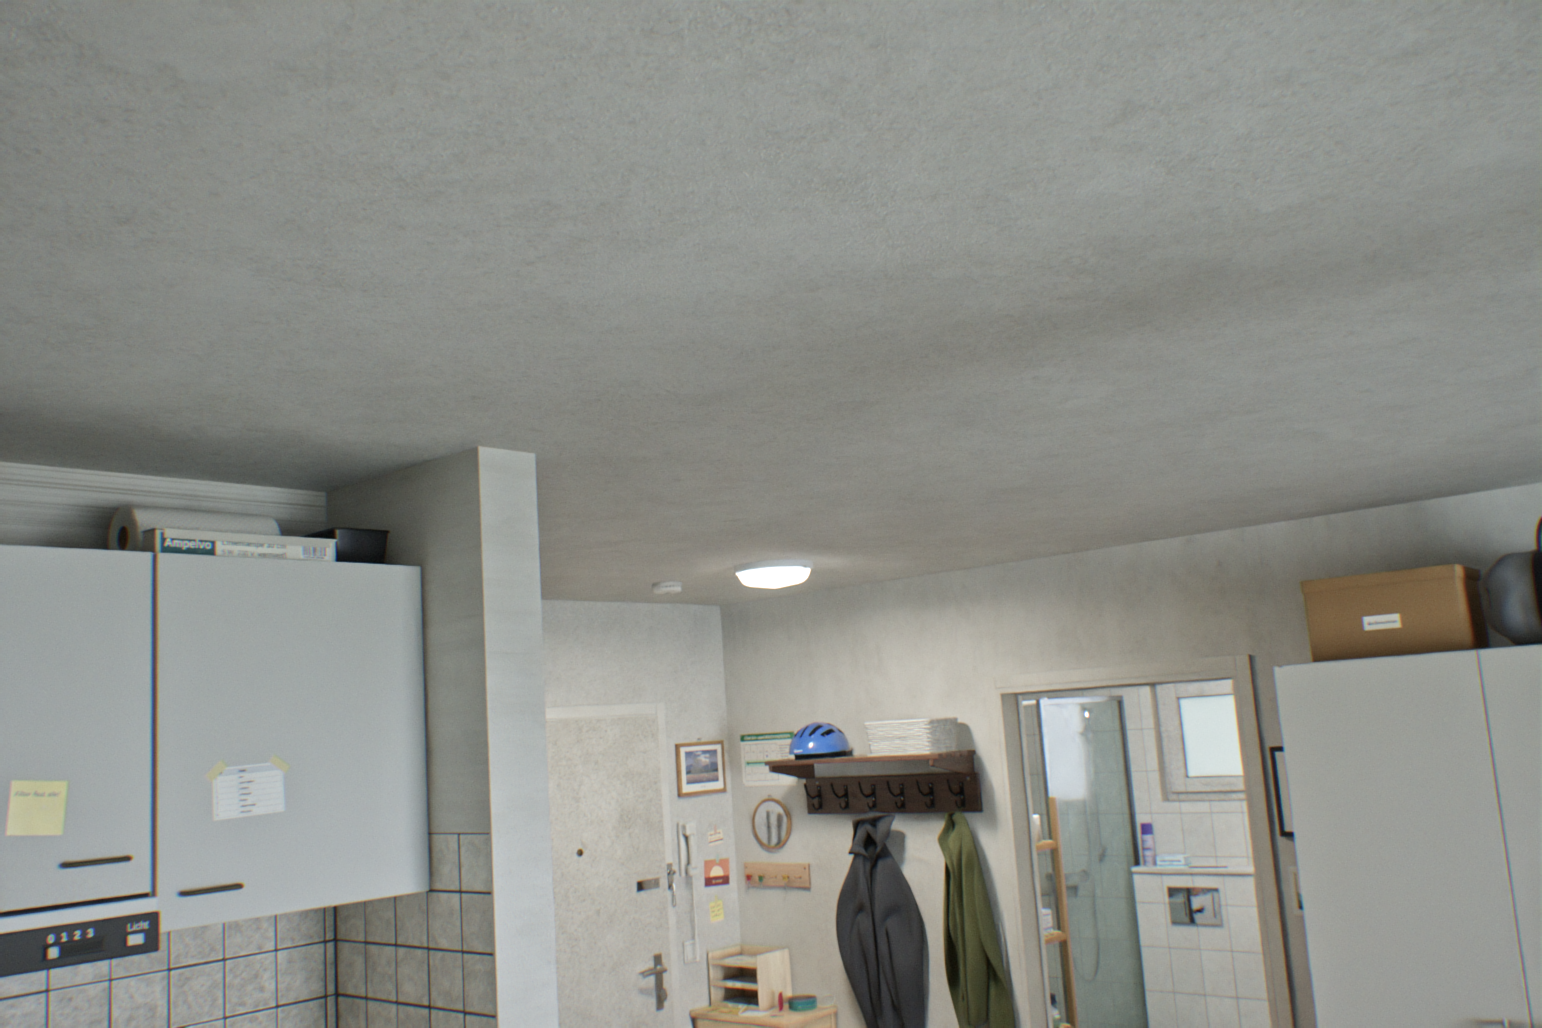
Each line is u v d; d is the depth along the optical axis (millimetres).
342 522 2701
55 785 1978
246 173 1238
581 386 2060
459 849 2379
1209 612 4366
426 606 2493
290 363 1840
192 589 2175
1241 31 1097
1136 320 1904
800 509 3369
